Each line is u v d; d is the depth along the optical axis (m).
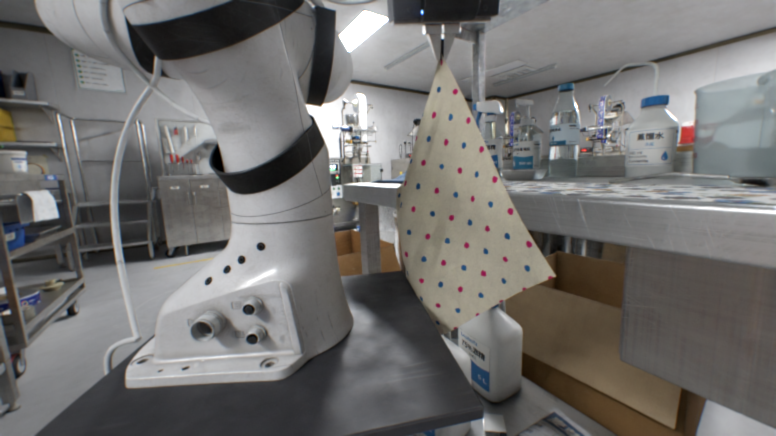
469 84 5.520
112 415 0.238
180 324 0.283
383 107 5.464
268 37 0.244
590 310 0.872
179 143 3.456
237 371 0.269
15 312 1.267
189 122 3.492
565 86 0.671
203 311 0.283
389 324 0.363
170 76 0.352
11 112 3.007
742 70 3.846
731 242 0.201
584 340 0.852
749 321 0.219
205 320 0.267
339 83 0.376
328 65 0.317
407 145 5.857
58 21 0.328
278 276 0.286
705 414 1.001
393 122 5.620
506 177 0.658
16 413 1.092
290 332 0.287
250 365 0.276
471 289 0.400
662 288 0.257
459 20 0.368
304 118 0.289
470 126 0.385
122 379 0.279
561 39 3.642
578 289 1.341
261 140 0.273
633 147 0.558
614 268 1.219
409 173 0.426
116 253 0.354
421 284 0.423
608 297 1.248
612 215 0.256
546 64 4.527
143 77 0.344
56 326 1.736
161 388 0.264
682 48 4.108
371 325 0.362
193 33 0.212
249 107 0.259
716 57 4.013
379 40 3.521
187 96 3.780
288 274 0.290
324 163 0.323
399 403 0.238
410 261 0.423
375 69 4.540
